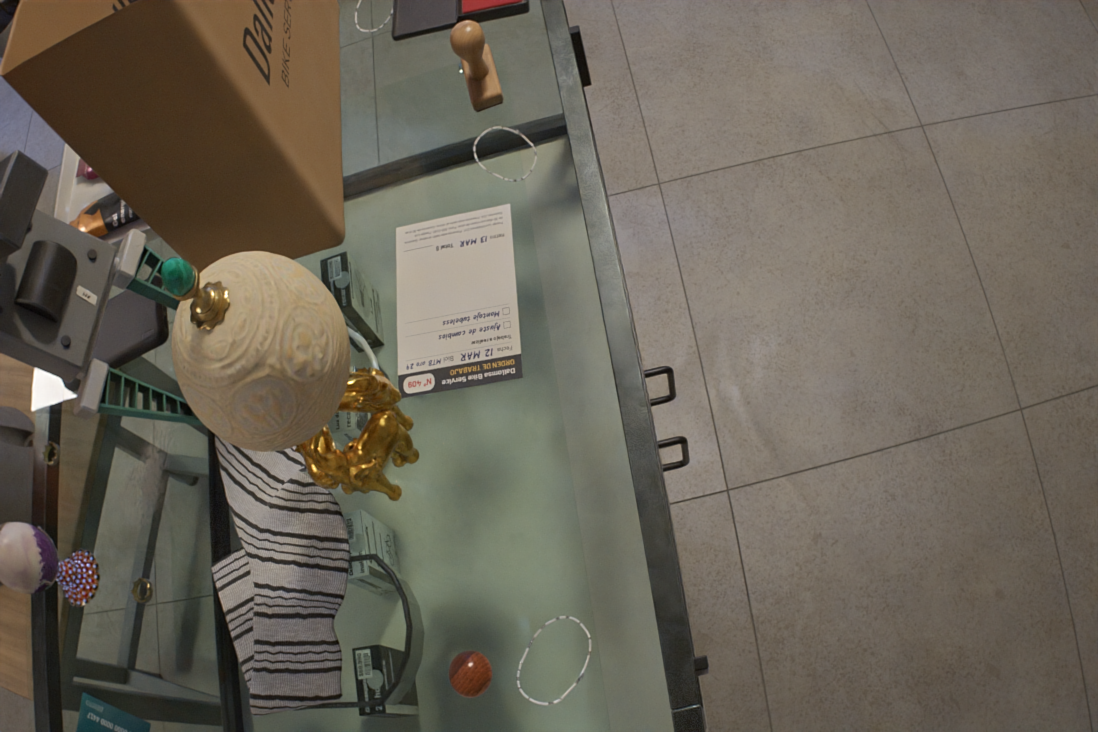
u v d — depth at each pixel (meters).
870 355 1.561
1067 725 1.250
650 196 1.768
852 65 1.777
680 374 1.629
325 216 0.724
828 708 1.372
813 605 1.437
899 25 1.789
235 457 0.710
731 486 1.539
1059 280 1.518
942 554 1.412
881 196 1.661
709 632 1.462
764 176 1.730
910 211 1.637
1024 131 1.639
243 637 0.657
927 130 1.688
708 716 1.413
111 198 0.835
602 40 1.931
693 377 1.622
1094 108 1.619
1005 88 1.682
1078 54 1.671
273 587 0.662
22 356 0.447
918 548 1.426
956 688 1.328
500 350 0.697
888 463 1.488
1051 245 1.545
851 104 1.745
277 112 0.646
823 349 1.585
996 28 1.737
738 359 1.615
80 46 0.491
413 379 0.704
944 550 1.413
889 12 1.806
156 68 0.528
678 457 1.578
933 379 1.518
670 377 1.192
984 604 1.363
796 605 1.444
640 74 1.877
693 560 1.510
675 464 1.238
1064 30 1.699
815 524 1.483
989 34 1.735
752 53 1.838
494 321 0.706
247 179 0.656
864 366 1.557
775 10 1.867
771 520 1.503
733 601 1.471
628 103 1.856
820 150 1.724
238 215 0.695
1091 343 1.462
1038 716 1.271
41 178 0.369
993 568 1.380
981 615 1.359
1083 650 1.286
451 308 0.718
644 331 1.673
